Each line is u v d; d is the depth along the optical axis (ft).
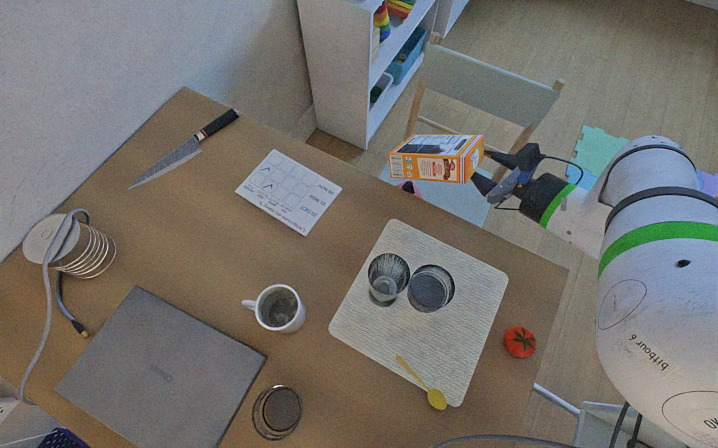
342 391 2.111
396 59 6.368
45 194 2.519
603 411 2.437
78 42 2.268
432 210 2.623
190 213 2.597
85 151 2.637
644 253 0.954
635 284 0.876
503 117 3.171
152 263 2.434
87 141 2.616
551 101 2.845
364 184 2.712
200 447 1.921
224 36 3.332
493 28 7.038
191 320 2.202
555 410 4.219
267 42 3.925
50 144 2.397
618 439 2.553
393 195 2.673
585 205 2.043
